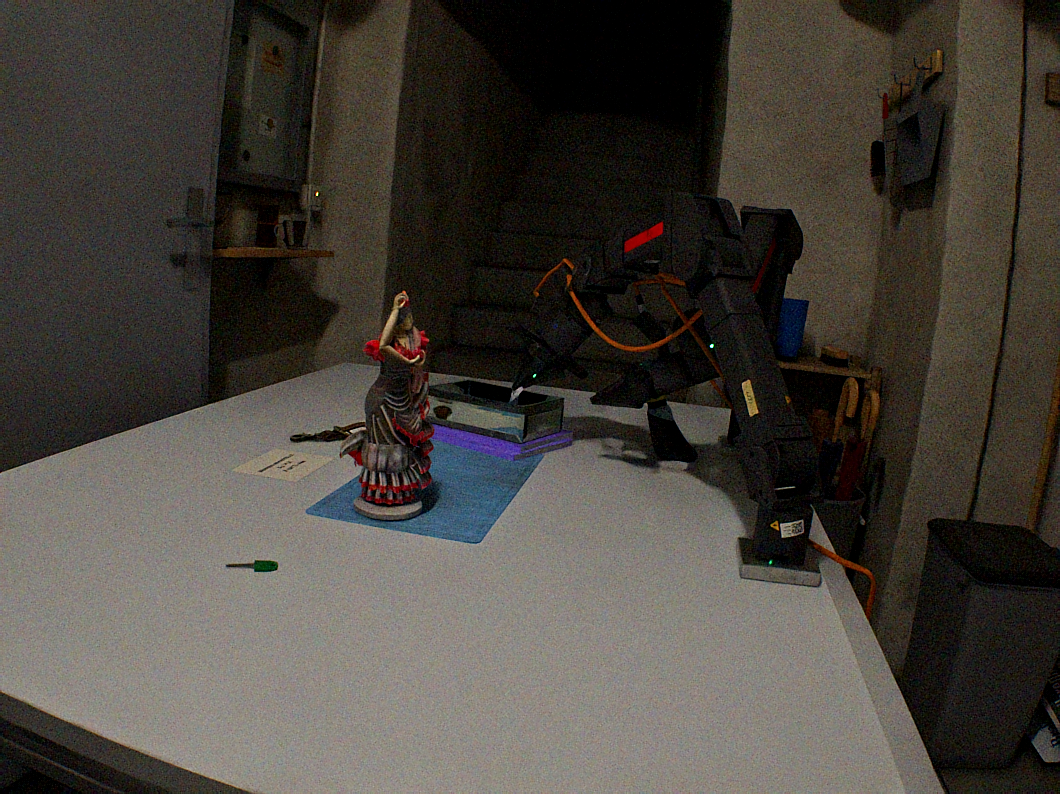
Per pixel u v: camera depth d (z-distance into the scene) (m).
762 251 1.205
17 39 0.995
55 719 0.436
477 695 0.543
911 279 1.983
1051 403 1.707
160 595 0.629
